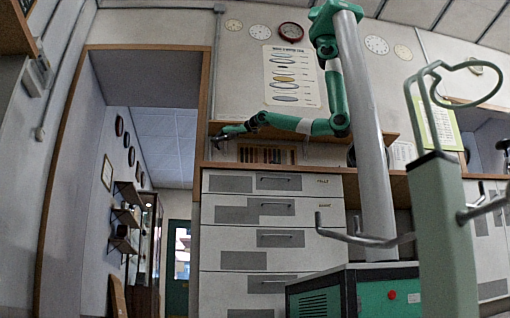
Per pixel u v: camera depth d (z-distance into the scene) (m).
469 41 3.437
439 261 0.345
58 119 2.376
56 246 2.265
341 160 2.585
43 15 1.878
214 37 2.910
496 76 3.292
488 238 1.791
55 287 2.188
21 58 0.954
